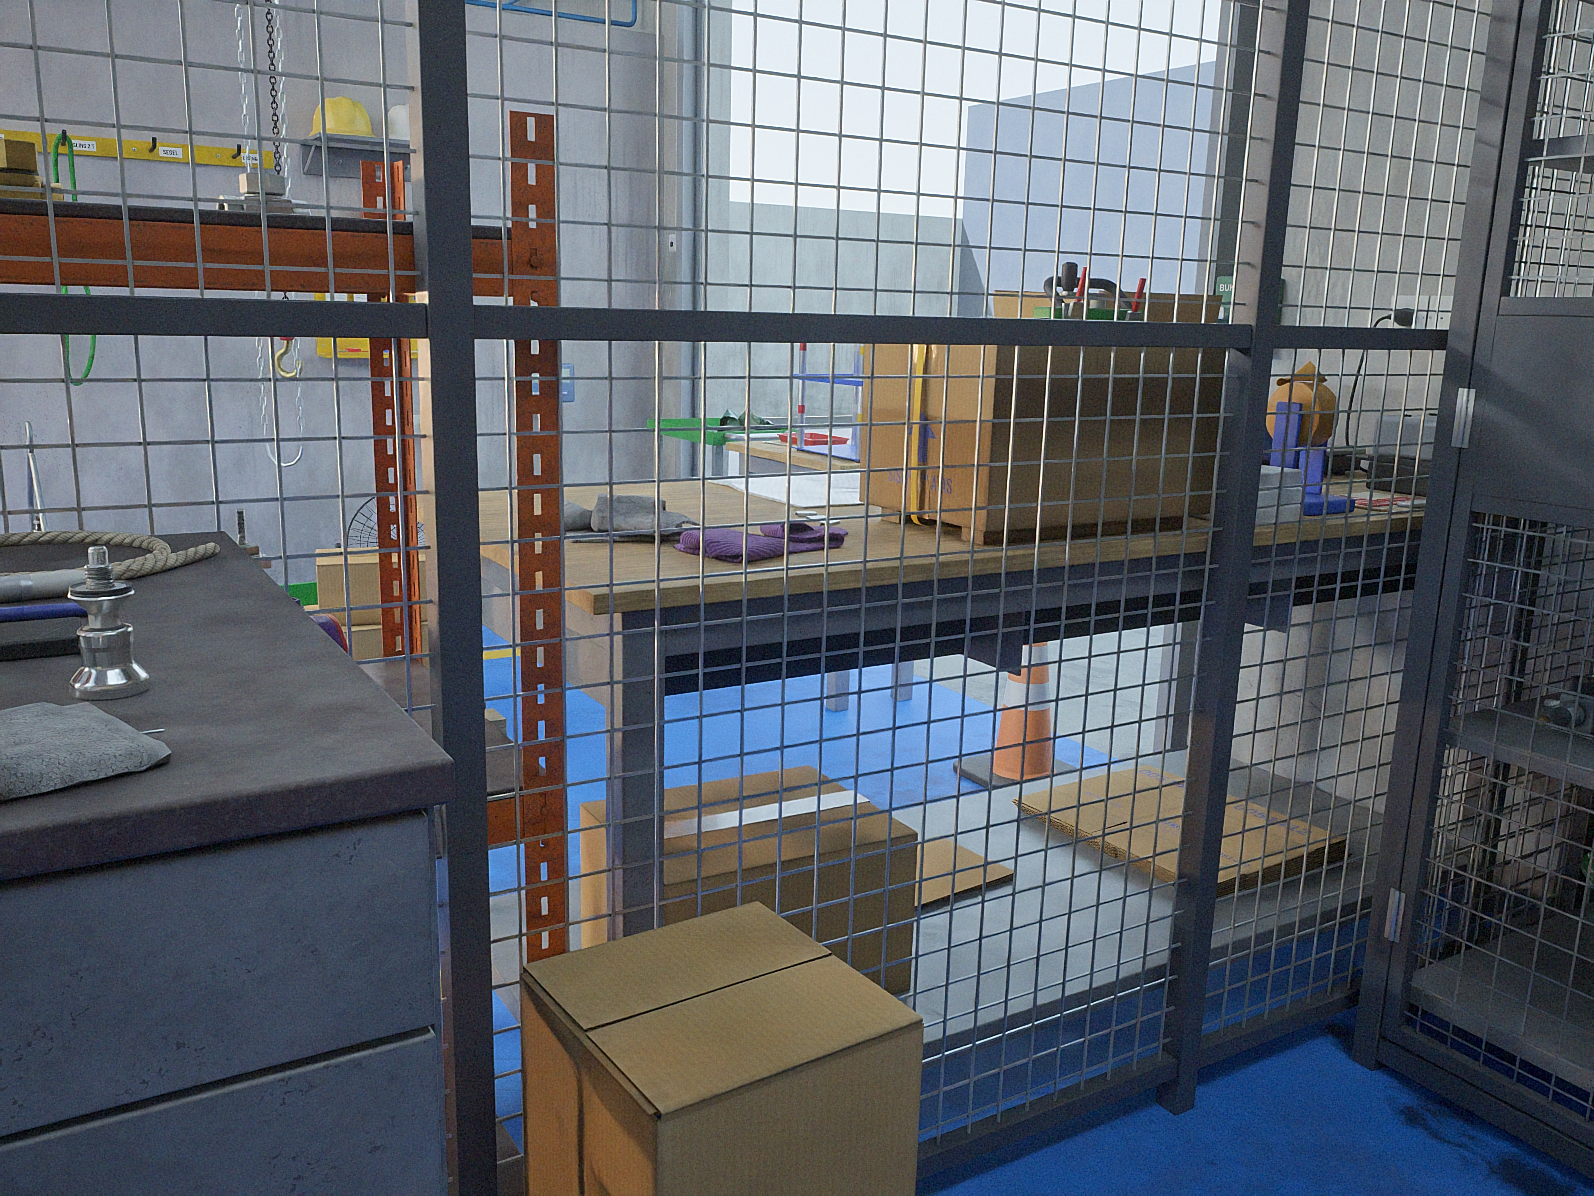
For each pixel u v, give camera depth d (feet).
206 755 1.731
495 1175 4.322
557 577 4.184
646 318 4.006
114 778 1.640
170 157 14.488
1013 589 5.085
